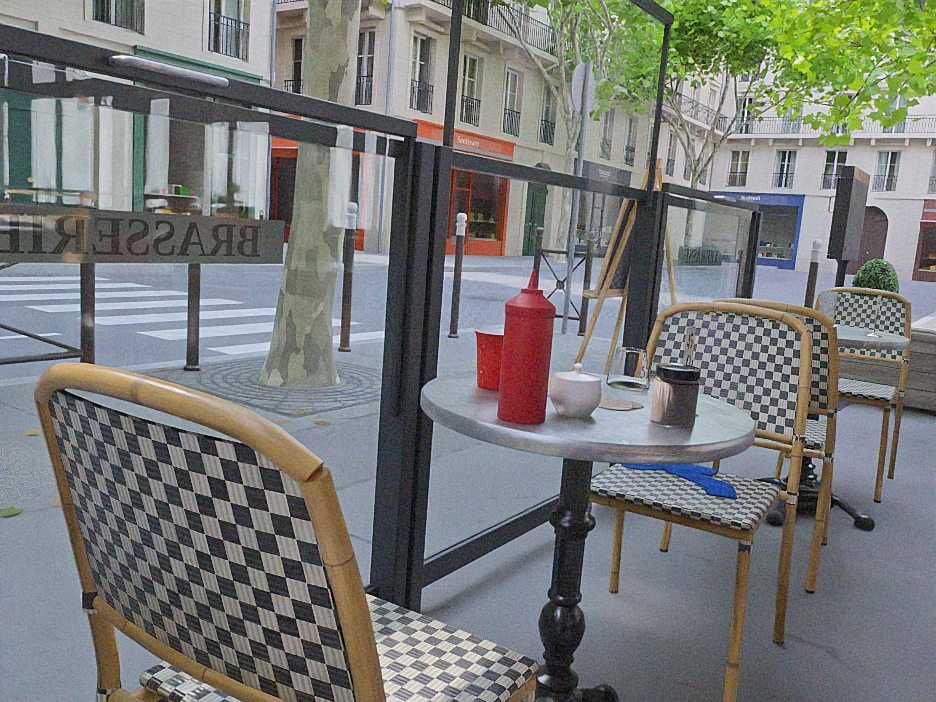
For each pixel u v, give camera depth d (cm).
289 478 65.5
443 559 219.6
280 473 65.7
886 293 377.5
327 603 69.5
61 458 86.9
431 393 141.8
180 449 69.8
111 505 81.2
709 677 193.3
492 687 102.8
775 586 248.2
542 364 123.3
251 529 69.6
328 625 70.6
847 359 565.6
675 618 222.3
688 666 197.6
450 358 625.4
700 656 202.8
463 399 138.9
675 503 180.2
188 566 76.5
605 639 207.8
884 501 342.8
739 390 212.7
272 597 72.0
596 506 309.2
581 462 145.2
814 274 689.2
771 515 303.4
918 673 202.5
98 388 73.2
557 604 149.8
